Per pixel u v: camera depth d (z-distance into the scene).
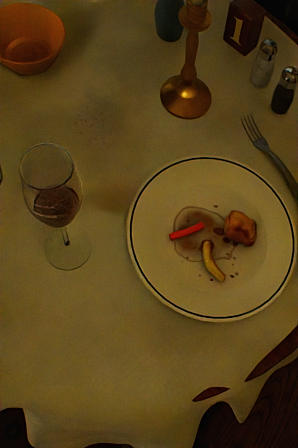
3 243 0.644
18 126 0.730
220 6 0.922
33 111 0.746
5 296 0.614
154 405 0.582
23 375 0.571
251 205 0.727
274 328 0.649
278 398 0.903
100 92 0.783
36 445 0.709
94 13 0.860
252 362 0.625
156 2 0.898
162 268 0.656
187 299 0.639
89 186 0.704
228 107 0.813
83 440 0.728
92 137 0.742
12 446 1.210
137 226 0.672
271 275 0.675
